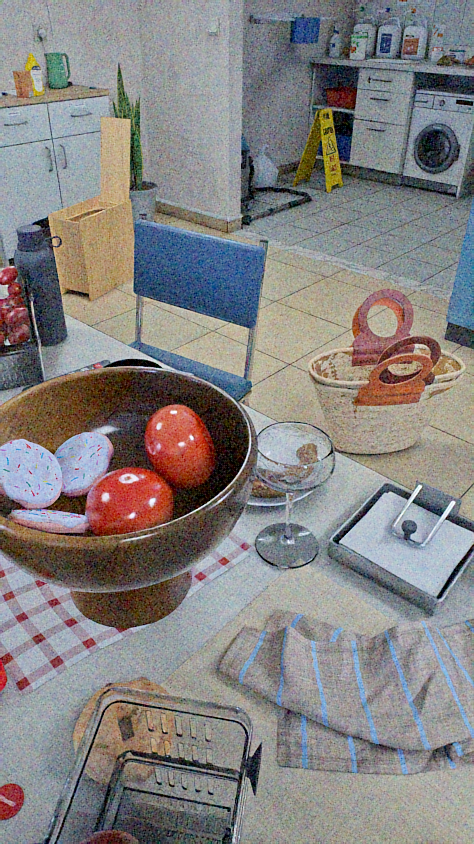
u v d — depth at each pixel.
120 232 3.160
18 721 0.559
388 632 0.598
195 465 0.609
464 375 2.526
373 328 2.877
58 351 1.139
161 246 1.547
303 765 0.526
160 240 1.542
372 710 0.561
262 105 4.845
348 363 2.035
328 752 0.536
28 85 3.064
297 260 3.607
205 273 1.500
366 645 0.614
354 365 2.040
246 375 1.556
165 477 0.619
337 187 4.992
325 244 3.843
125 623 0.639
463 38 4.720
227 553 0.729
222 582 0.694
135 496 0.568
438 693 0.554
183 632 0.639
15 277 1.036
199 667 0.605
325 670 0.597
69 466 0.645
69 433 0.695
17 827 0.488
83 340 1.176
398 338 2.024
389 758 0.532
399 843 0.479
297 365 2.584
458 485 1.957
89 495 0.587
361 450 2.052
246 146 4.144
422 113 4.677
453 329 2.738
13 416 0.639
